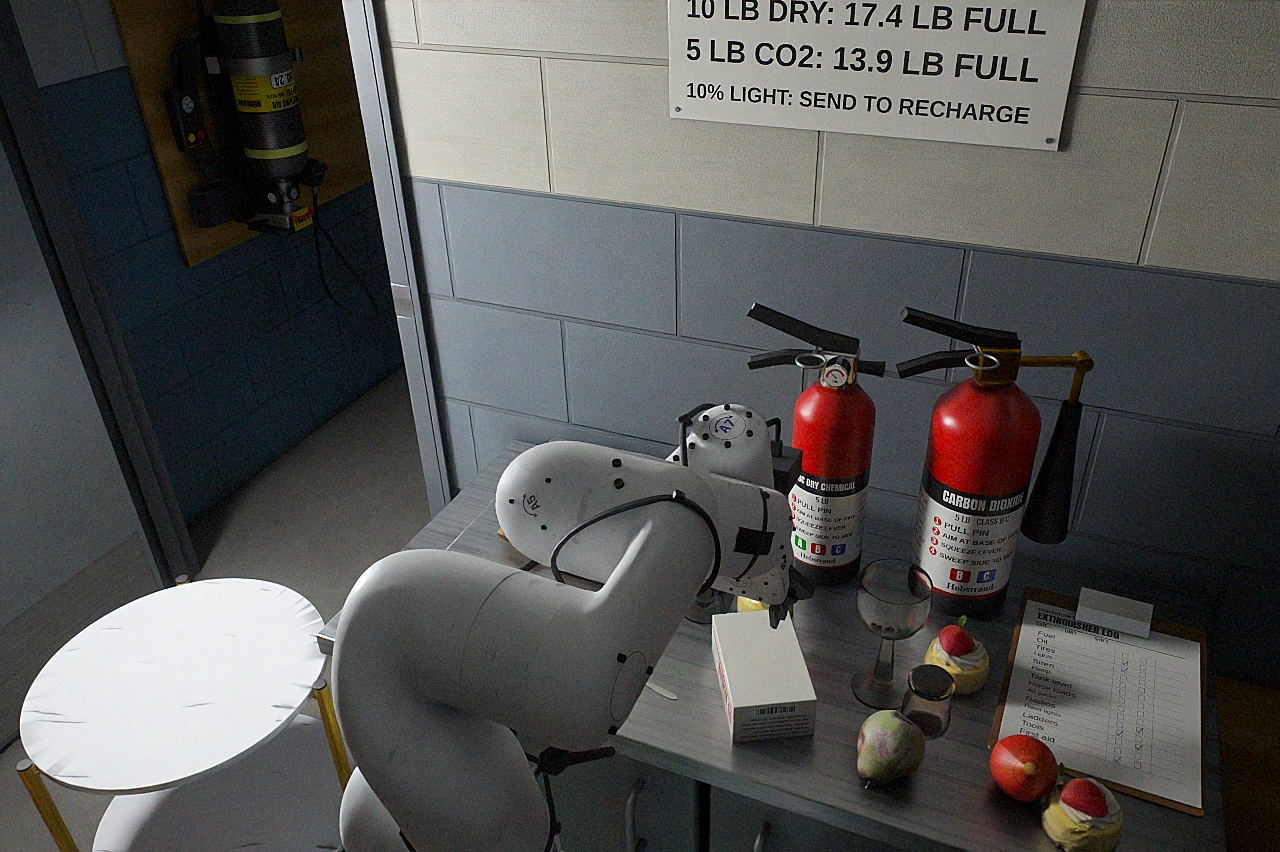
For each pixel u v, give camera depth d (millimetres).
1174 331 1237
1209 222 1161
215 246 2734
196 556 2740
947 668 1232
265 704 1679
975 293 1315
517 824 600
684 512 591
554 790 1357
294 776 2012
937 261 1314
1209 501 1327
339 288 3264
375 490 2989
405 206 1616
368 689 551
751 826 1223
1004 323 1319
